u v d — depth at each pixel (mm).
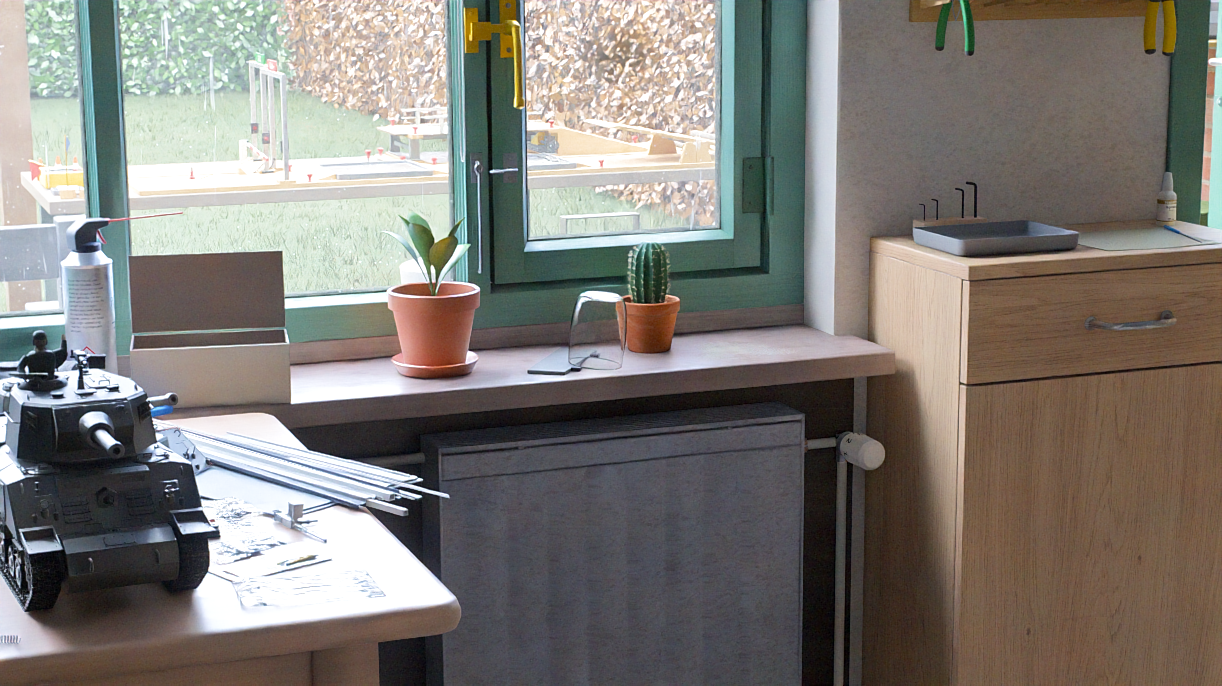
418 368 2962
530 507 3015
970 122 3269
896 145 3231
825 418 3269
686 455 3090
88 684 1974
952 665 3106
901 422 3189
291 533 2226
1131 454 3127
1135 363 3100
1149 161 3399
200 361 2795
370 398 2864
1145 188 3405
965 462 3027
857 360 3121
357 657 2044
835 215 3226
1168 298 3100
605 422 3102
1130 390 3106
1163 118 3393
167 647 1904
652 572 3104
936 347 3072
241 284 2896
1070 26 3301
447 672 3022
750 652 3187
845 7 3158
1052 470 3083
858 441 3149
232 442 2599
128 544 1948
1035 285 3015
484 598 3016
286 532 2230
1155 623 3200
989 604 3087
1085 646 3162
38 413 2014
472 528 2992
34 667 1863
